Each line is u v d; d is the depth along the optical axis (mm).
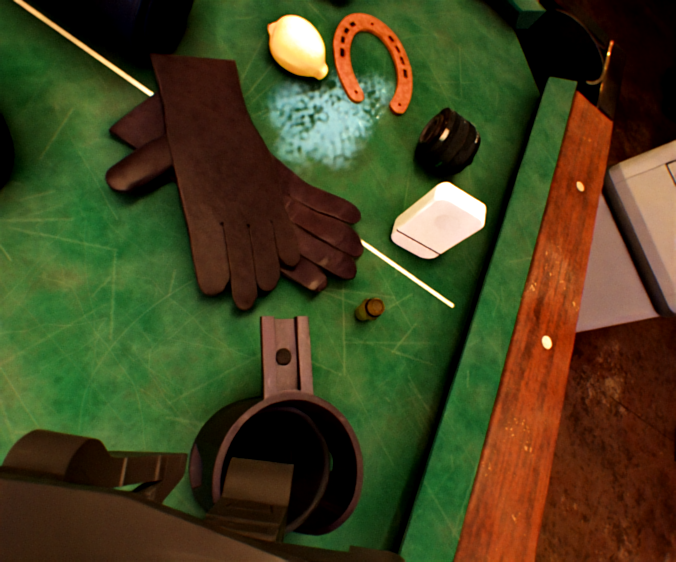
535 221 538
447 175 550
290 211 425
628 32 2739
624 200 957
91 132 374
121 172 351
